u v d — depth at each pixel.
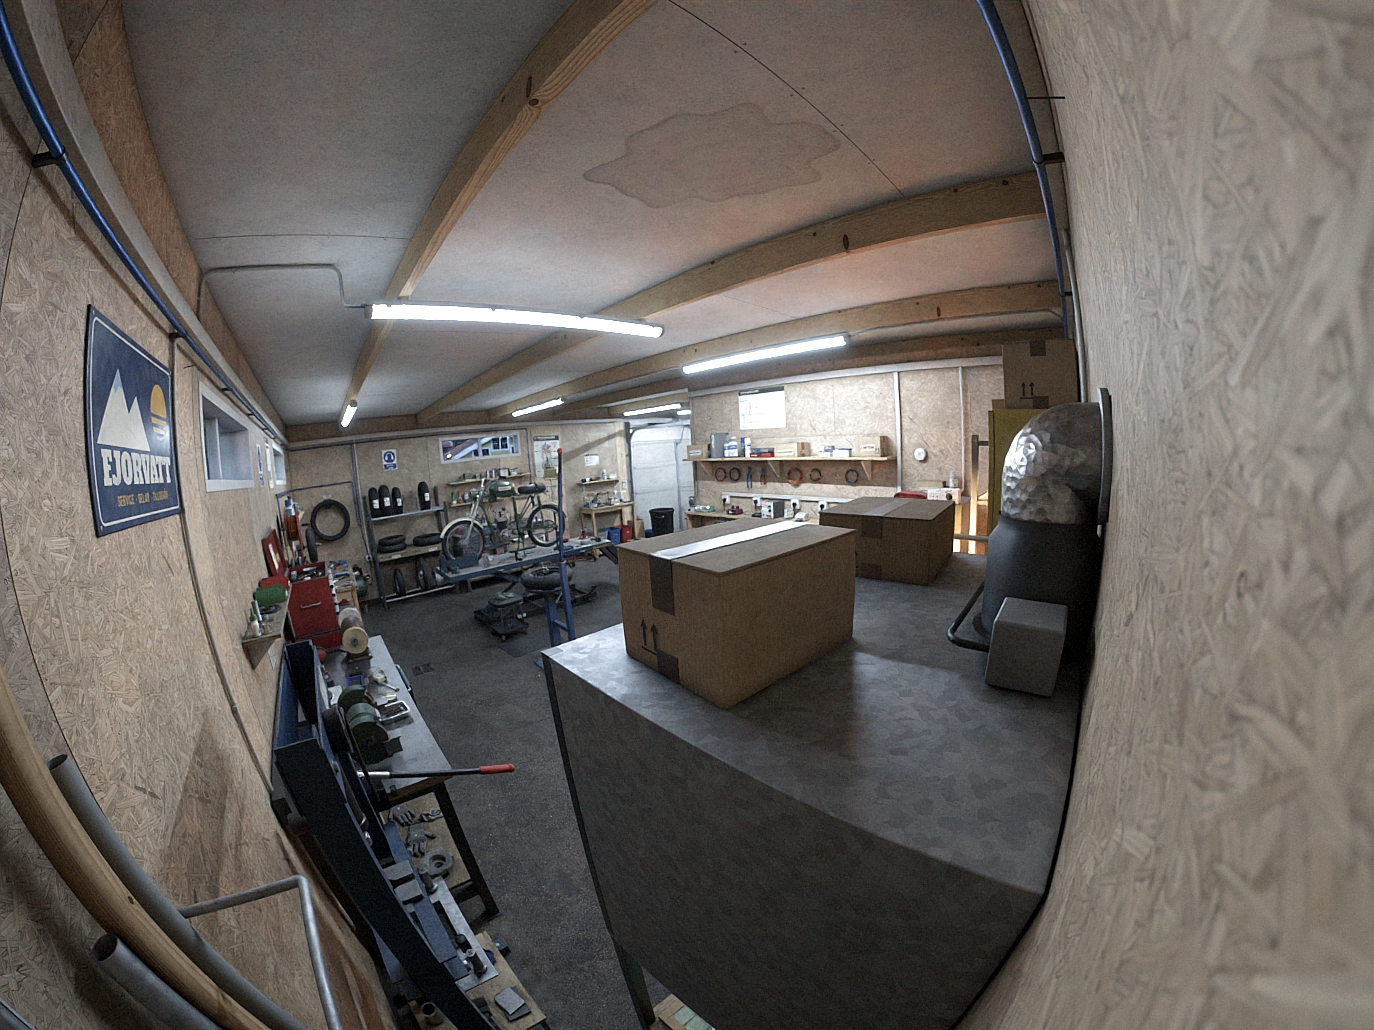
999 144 0.812
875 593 0.858
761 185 1.199
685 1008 0.943
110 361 0.414
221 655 0.965
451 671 3.953
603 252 1.670
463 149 0.844
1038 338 2.655
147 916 0.163
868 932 0.312
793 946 0.388
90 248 0.277
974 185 1.032
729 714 0.504
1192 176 0.064
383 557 5.602
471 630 4.983
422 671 3.932
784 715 0.491
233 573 1.332
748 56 0.642
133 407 0.531
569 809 2.258
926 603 0.777
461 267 1.595
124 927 0.124
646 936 0.674
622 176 1.116
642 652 0.641
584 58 0.514
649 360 4.012
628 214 1.364
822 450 3.849
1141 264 0.164
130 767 0.328
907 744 0.407
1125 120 0.107
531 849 1.944
